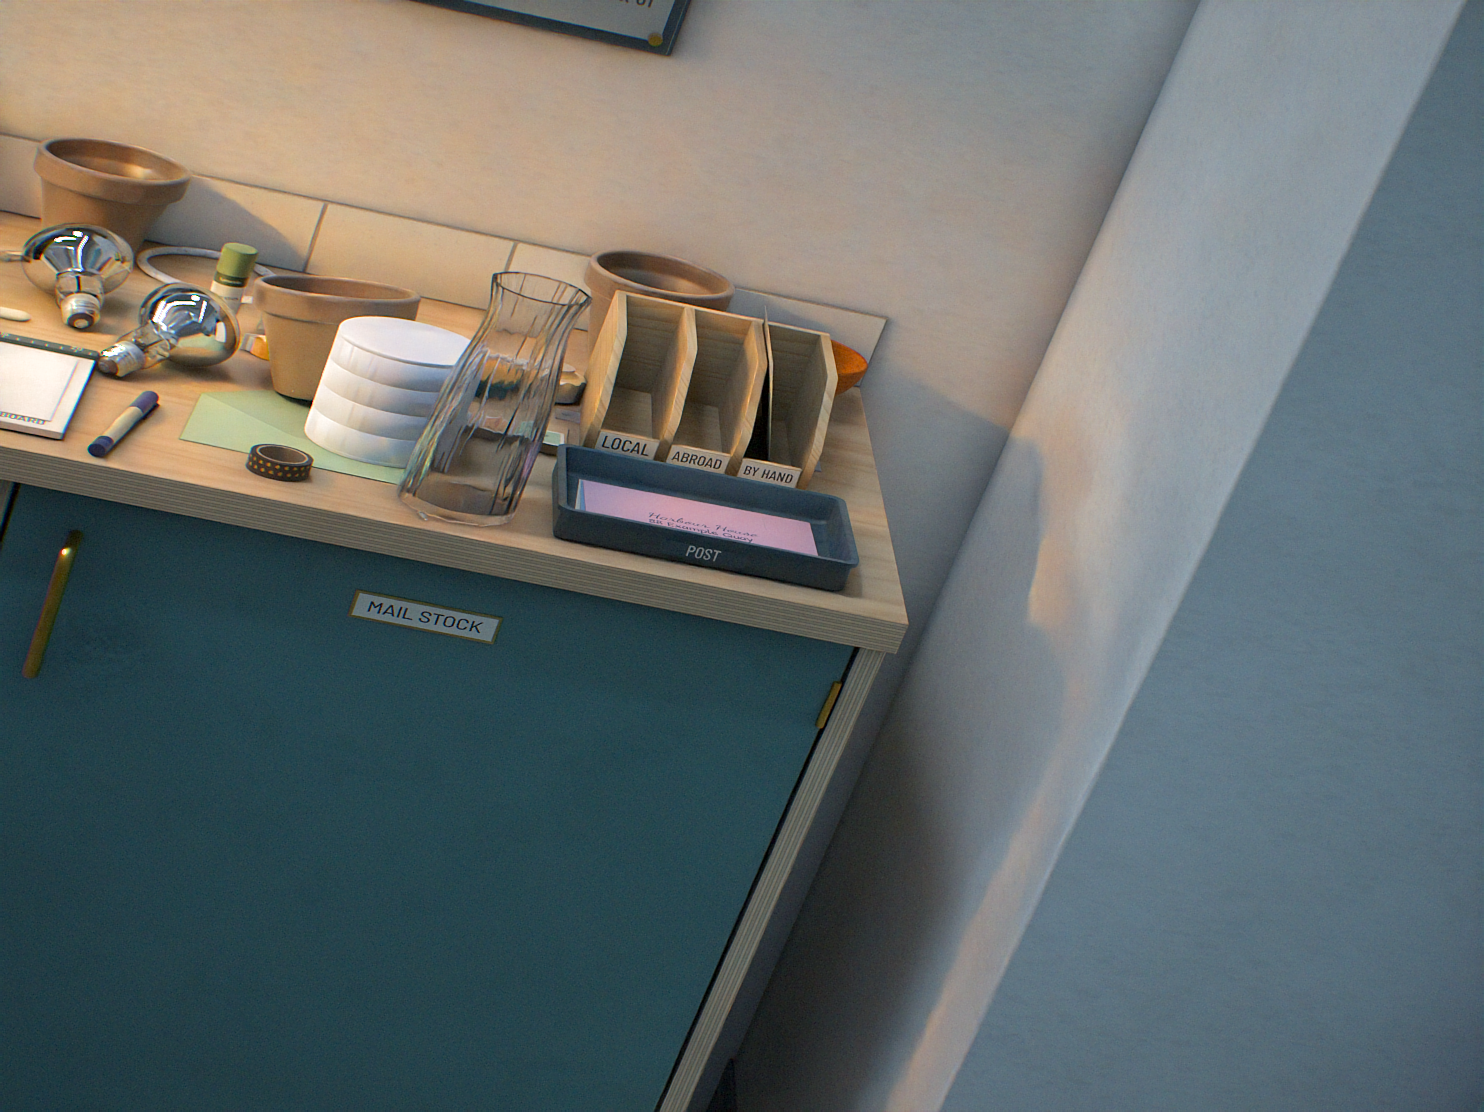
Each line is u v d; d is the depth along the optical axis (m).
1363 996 2.633
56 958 2.763
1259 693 2.514
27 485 2.579
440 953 2.771
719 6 2.982
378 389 2.637
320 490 2.590
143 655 2.645
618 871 2.742
